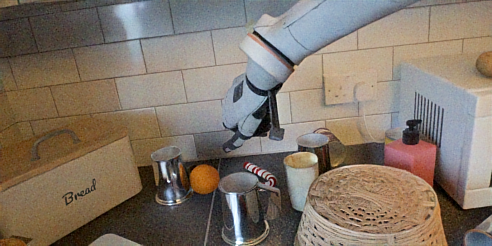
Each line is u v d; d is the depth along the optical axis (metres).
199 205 0.847
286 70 0.481
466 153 0.660
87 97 1.012
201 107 1.022
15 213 0.687
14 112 1.029
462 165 0.678
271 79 0.518
